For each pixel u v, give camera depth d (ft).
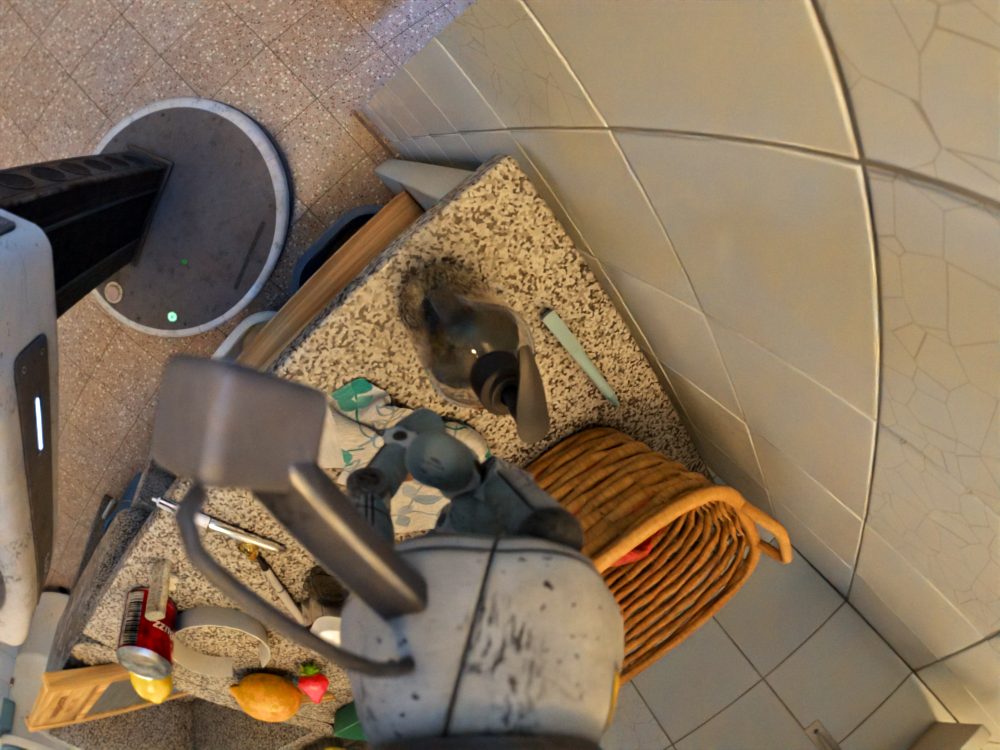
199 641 1.449
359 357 1.193
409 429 0.600
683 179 0.672
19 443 0.415
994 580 0.438
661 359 1.659
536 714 0.240
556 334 1.325
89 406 3.295
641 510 1.153
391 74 3.144
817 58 0.286
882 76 0.238
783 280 0.634
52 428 0.544
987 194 0.213
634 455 1.401
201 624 1.297
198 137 2.241
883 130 0.282
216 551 1.293
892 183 0.317
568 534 0.348
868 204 0.374
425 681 0.249
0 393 0.354
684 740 1.519
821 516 1.194
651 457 1.342
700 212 0.707
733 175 0.554
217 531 1.220
